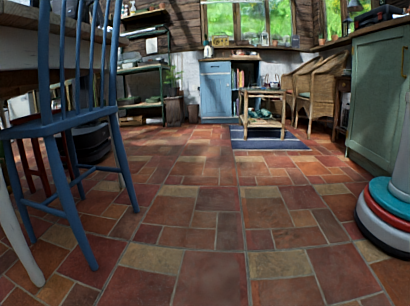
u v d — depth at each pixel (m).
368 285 0.370
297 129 2.157
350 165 1.131
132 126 2.774
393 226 0.431
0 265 0.445
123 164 0.764
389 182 0.538
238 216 0.790
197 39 2.683
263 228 0.705
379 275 0.382
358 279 0.401
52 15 0.409
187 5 2.539
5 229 0.343
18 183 0.530
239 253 0.601
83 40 0.656
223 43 2.515
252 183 1.045
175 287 0.492
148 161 1.437
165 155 1.540
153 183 1.108
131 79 2.995
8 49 0.334
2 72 0.554
